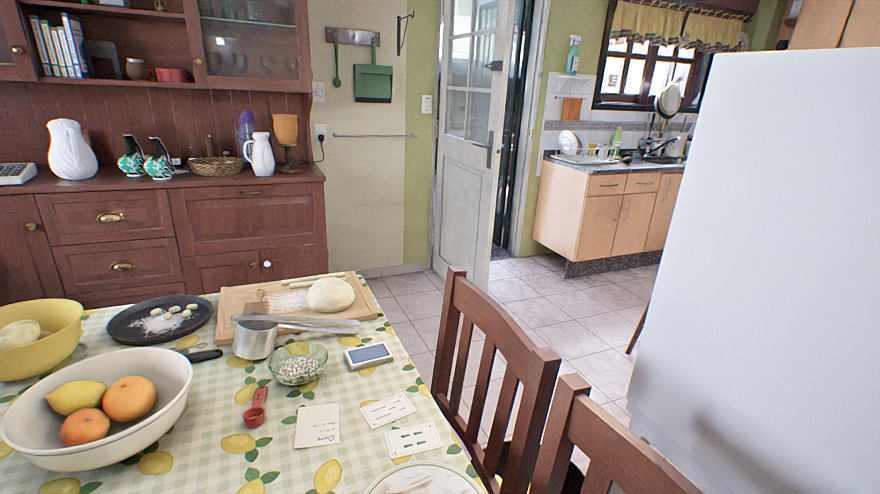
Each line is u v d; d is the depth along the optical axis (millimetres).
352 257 2967
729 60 611
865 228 492
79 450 578
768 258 591
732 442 666
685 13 3255
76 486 628
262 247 2239
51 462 582
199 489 633
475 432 965
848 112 495
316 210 2286
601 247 3166
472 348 2311
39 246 1846
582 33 3082
